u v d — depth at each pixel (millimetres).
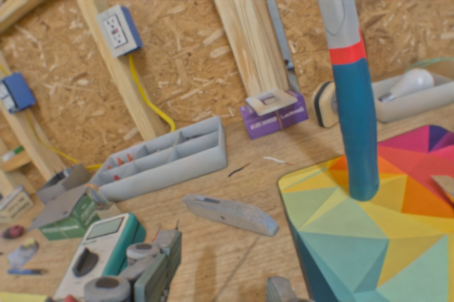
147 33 593
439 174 233
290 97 449
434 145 275
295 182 321
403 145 302
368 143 213
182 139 553
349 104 201
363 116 201
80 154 738
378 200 241
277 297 112
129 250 97
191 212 343
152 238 317
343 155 334
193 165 414
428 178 236
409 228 197
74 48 595
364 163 223
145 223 354
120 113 684
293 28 519
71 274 237
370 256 190
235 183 371
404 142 306
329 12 172
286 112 465
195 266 252
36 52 590
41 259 347
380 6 494
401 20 507
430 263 160
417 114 354
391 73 547
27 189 759
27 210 577
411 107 347
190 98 673
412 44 532
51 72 619
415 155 276
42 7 538
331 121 413
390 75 538
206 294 216
